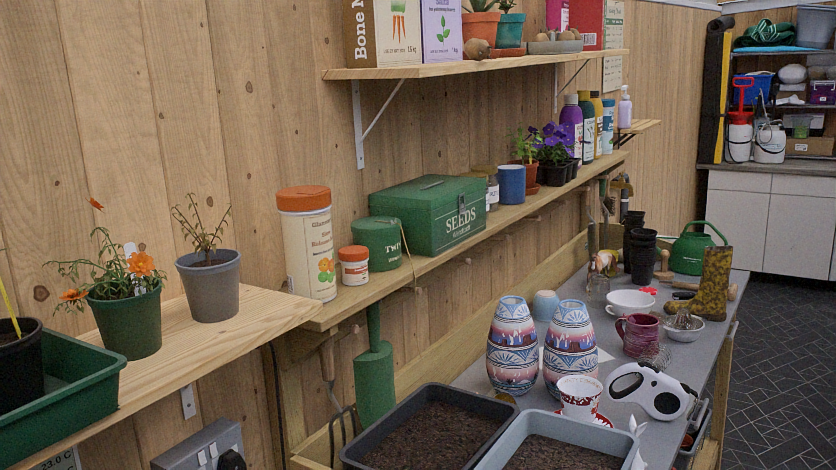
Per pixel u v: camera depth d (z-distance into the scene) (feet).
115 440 3.220
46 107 2.758
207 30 3.408
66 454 2.927
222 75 3.523
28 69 2.678
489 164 6.383
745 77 15.438
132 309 2.631
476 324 6.021
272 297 3.355
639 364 4.946
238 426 3.710
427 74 3.859
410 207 4.514
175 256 3.399
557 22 6.555
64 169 2.854
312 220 3.638
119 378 2.320
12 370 2.224
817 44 14.975
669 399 4.903
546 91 7.387
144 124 3.160
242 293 3.431
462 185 4.833
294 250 3.685
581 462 3.991
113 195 3.064
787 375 11.620
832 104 15.173
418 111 5.201
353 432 4.247
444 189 4.726
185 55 3.312
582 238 8.372
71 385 2.131
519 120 6.856
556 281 7.724
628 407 5.215
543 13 7.070
